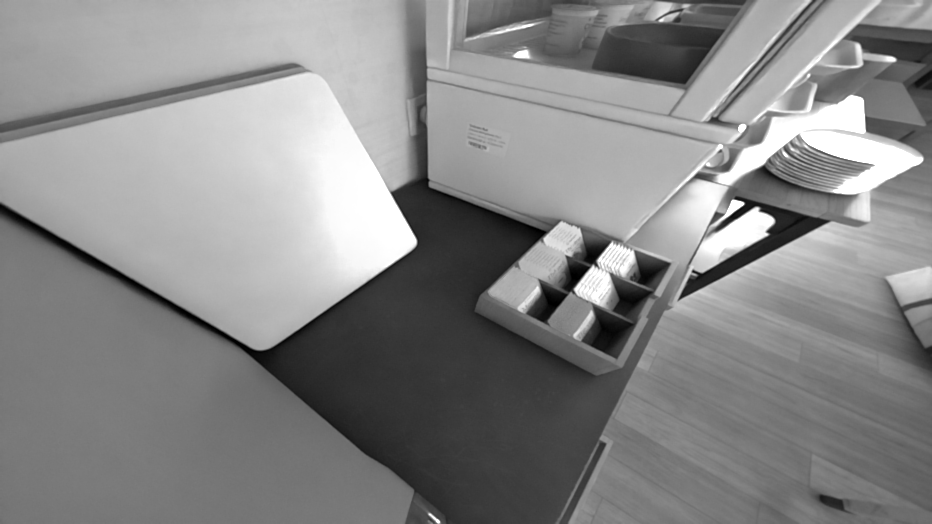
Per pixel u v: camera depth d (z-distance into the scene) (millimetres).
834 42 228
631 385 1141
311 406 351
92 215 247
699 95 291
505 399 359
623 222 445
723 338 1281
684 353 1233
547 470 311
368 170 413
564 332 358
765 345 1261
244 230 329
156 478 88
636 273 464
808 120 958
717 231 1114
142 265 279
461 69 407
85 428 88
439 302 454
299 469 161
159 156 265
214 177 296
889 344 1270
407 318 434
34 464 68
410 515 216
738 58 259
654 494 917
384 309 444
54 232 236
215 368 225
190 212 291
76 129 228
